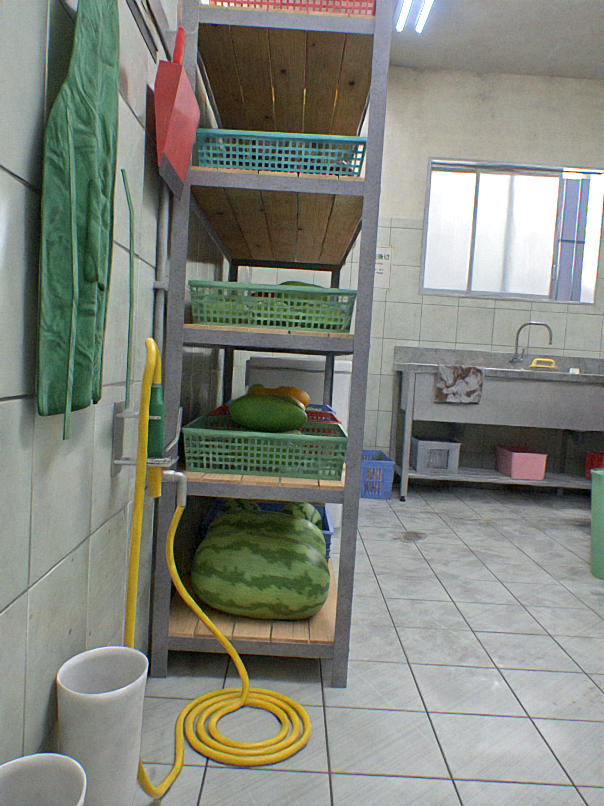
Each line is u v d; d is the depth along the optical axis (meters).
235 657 1.539
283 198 1.769
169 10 1.452
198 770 1.285
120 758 0.938
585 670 1.828
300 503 2.414
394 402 4.444
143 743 1.362
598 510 2.657
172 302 1.575
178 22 1.555
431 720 1.521
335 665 1.640
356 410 1.597
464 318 4.481
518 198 4.510
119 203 1.149
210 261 2.363
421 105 4.382
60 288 0.818
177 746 1.334
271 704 1.515
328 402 2.955
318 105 2.071
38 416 0.838
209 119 2.133
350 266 4.451
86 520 1.069
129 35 1.148
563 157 4.413
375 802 1.223
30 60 0.751
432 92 4.376
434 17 3.723
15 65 0.714
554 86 4.381
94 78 0.840
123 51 1.118
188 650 1.802
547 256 4.539
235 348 2.932
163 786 1.195
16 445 0.776
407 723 1.500
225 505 2.403
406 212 4.429
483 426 4.533
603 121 4.399
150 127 1.341
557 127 4.399
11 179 0.721
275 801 1.209
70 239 0.820
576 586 2.557
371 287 1.577
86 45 0.822
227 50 1.736
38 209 0.800
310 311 1.690
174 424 1.595
